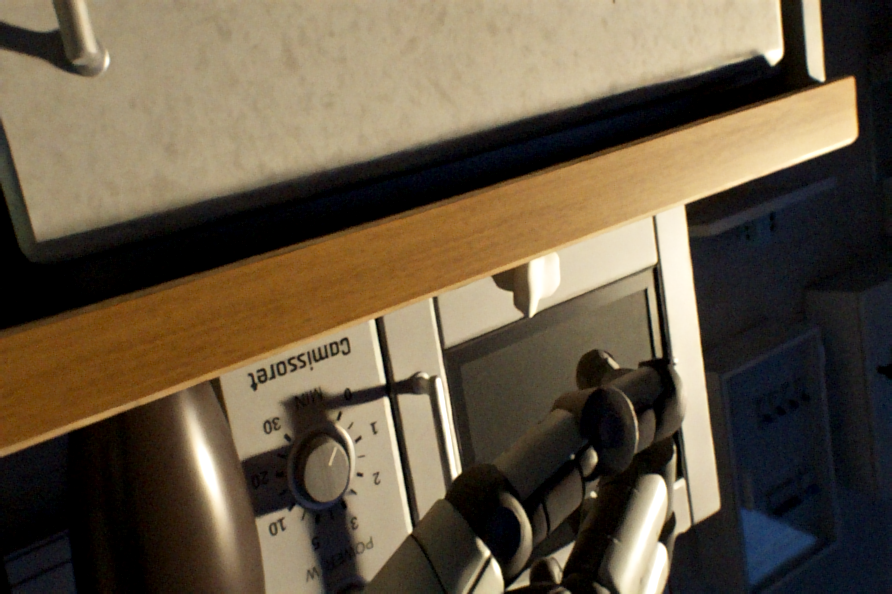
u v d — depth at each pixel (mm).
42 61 271
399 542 479
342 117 325
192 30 294
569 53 381
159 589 318
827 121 444
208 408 344
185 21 293
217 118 300
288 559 444
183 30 293
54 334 258
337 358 451
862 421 1290
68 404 261
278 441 437
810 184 1130
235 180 305
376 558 472
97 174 281
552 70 377
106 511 312
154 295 272
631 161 375
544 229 353
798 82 471
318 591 454
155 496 316
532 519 196
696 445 602
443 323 485
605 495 223
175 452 322
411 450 479
